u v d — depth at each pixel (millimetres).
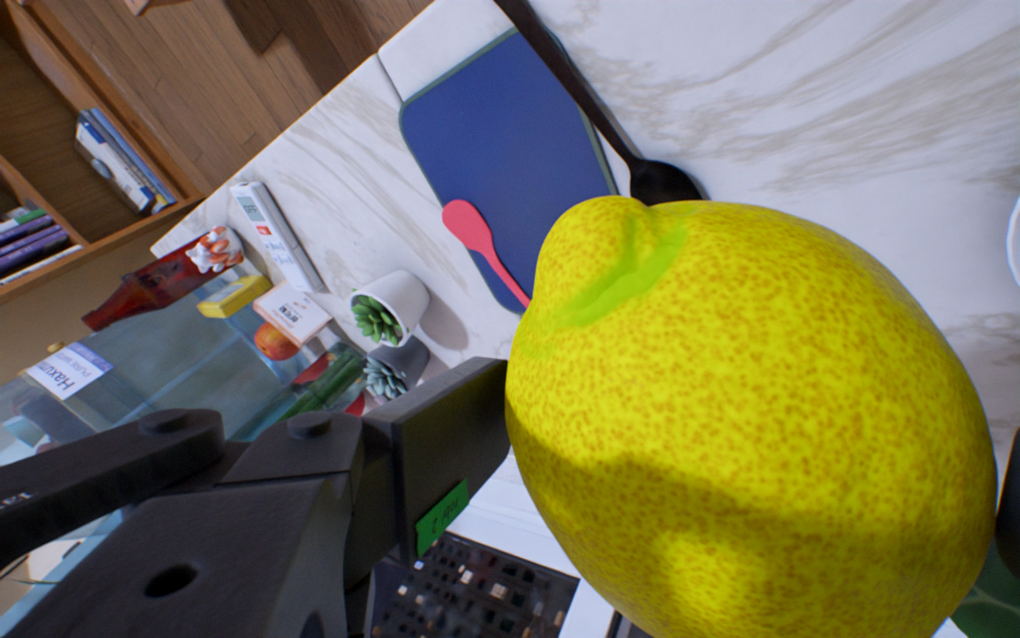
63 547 1175
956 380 53
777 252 55
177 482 52
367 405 806
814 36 208
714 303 52
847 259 57
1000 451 288
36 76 1652
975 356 260
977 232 224
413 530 62
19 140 1606
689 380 51
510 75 288
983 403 275
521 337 76
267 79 1192
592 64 263
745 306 51
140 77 1483
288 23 1041
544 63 273
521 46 273
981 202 216
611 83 265
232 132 1422
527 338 73
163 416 55
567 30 258
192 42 1247
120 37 1398
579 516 59
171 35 1272
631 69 255
